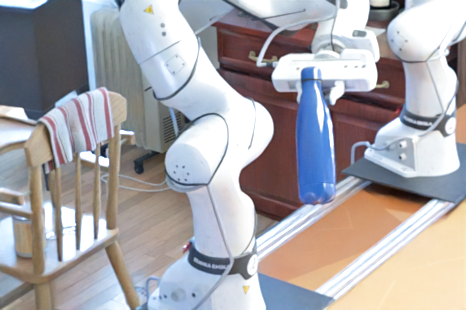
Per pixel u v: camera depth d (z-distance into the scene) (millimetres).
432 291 2412
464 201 2765
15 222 3059
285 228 2610
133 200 4672
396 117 3734
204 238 2198
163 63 2104
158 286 2384
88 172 4919
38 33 4528
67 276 4158
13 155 5098
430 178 2795
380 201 2780
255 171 4185
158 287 2373
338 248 2585
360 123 3835
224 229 2176
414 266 2505
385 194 2811
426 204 2758
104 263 4231
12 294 3454
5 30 4555
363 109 3802
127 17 2114
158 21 2101
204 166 2059
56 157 2901
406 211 2730
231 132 2120
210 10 4703
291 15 2465
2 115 3432
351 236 2632
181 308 2288
